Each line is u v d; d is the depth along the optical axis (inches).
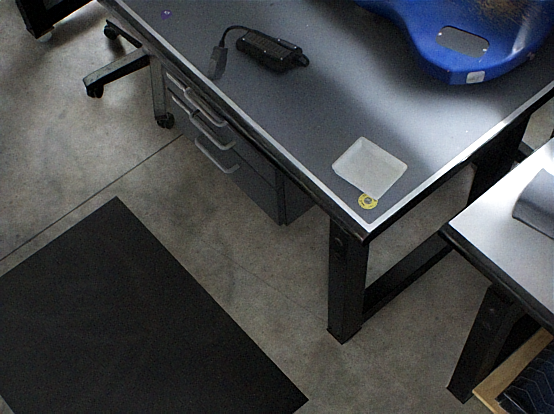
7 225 96.90
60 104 104.55
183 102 76.32
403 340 87.97
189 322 89.99
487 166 81.74
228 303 90.95
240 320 89.96
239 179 77.27
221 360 87.83
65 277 93.24
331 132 62.20
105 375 87.73
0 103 105.11
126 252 94.29
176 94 76.15
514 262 56.67
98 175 99.42
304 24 67.12
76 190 98.61
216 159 75.28
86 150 101.16
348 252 69.12
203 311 90.49
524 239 57.42
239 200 96.83
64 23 110.67
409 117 62.46
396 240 93.41
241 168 74.88
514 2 63.15
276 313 90.12
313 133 62.24
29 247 95.42
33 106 104.63
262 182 72.84
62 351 89.21
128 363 88.21
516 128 75.95
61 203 97.90
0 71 107.49
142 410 85.79
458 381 80.34
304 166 60.99
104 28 107.70
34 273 93.67
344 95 63.69
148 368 87.84
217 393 86.20
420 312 89.31
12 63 107.99
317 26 66.95
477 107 62.55
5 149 101.84
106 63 107.19
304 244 93.77
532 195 56.18
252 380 86.65
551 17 62.30
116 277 92.92
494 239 57.54
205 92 64.71
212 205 96.71
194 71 65.61
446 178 60.82
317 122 62.68
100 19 110.67
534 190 56.35
